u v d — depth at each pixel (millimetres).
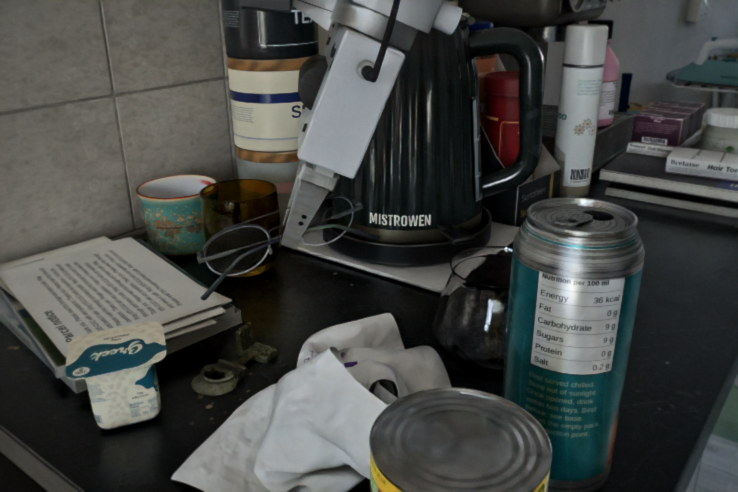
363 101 404
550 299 330
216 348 544
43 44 637
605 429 359
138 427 450
